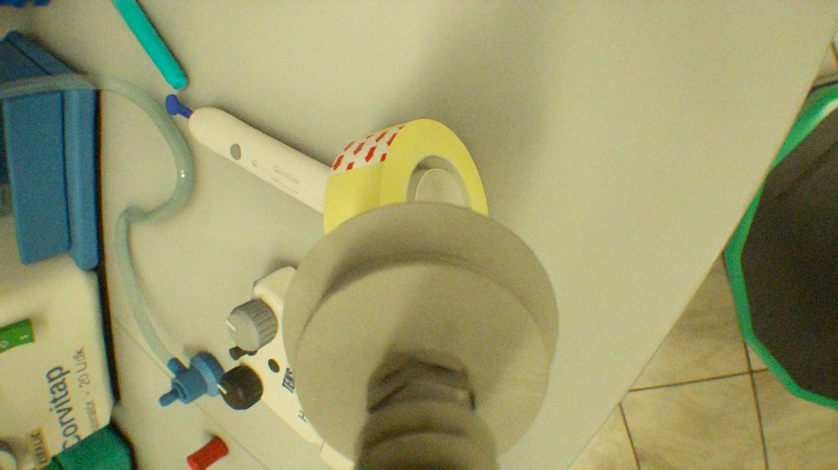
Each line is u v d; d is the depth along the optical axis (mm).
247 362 223
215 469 347
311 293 77
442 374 61
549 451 182
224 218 242
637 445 1152
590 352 162
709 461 1059
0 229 317
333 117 189
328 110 189
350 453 71
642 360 153
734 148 122
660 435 1112
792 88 109
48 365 312
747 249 686
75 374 339
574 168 148
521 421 70
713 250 132
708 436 1046
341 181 131
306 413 70
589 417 169
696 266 136
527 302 77
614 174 142
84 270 329
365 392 66
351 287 64
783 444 950
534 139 151
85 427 370
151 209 280
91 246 318
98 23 262
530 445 186
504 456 194
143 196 281
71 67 294
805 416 910
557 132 147
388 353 64
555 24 137
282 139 206
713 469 1058
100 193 311
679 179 132
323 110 190
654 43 125
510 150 157
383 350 64
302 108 195
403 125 134
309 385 68
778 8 105
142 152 269
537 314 78
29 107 246
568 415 173
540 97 146
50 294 301
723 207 128
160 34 231
